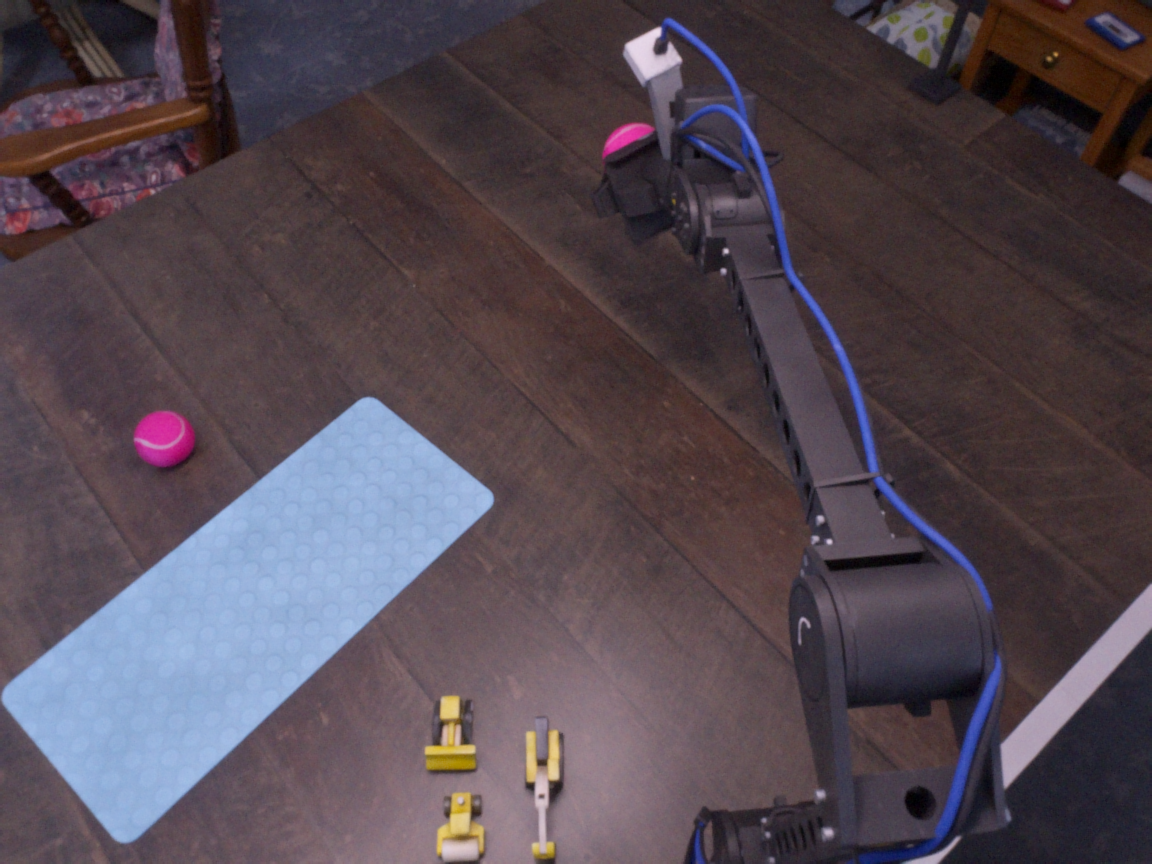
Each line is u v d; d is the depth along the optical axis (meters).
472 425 1.237
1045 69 2.056
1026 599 1.114
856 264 1.392
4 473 1.193
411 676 1.059
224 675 1.055
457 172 1.489
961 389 1.274
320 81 2.761
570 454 1.215
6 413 1.241
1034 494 1.189
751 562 1.136
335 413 1.245
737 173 0.816
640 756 1.014
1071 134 2.387
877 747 1.021
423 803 0.987
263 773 1.002
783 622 1.096
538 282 1.369
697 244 0.779
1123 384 1.280
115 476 1.192
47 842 0.964
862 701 0.492
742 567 1.133
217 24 1.639
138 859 0.956
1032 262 1.397
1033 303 1.355
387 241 1.409
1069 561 1.140
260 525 1.154
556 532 1.155
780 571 1.130
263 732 1.025
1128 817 1.697
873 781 0.493
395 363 1.290
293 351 1.299
